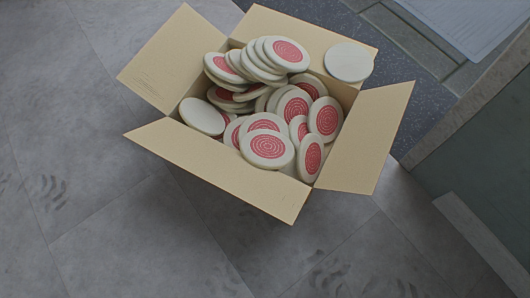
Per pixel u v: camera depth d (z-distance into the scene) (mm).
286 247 577
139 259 571
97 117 707
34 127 700
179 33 608
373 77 740
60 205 617
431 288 538
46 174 647
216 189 628
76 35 825
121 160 659
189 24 621
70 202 620
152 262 569
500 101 364
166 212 609
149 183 636
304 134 619
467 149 459
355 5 850
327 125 642
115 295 543
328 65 605
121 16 850
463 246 568
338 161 509
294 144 590
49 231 594
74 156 665
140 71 563
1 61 798
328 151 656
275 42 589
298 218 600
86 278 555
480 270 547
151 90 569
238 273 559
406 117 692
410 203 608
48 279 553
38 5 894
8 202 620
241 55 574
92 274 559
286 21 668
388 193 618
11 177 645
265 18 673
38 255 573
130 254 575
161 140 496
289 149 547
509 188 426
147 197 623
